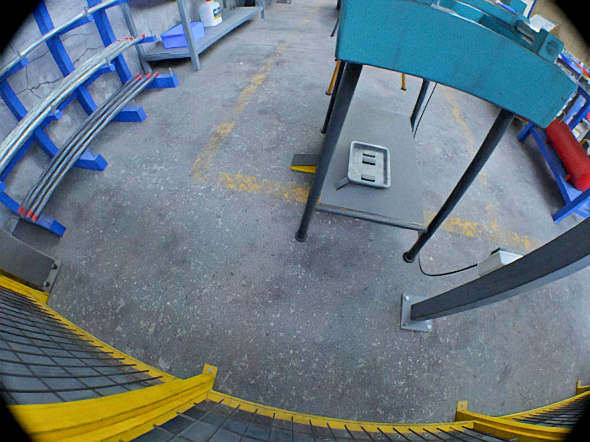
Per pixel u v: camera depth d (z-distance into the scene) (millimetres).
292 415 536
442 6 443
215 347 745
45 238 910
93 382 435
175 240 942
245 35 2207
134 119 1347
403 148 926
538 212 1090
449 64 260
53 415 140
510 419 472
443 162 1231
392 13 225
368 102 1494
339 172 841
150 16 1530
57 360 424
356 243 960
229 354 736
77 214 991
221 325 784
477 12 414
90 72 922
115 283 832
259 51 1926
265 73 1671
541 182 1232
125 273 856
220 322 789
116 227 962
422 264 918
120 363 679
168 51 1631
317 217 1016
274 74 1662
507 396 621
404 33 244
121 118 1349
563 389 573
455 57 248
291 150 1217
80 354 569
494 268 428
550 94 221
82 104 1239
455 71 266
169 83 1551
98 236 934
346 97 423
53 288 786
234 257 915
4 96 595
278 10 2936
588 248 203
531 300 822
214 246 935
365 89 1589
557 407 445
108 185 1088
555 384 599
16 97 671
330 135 511
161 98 1509
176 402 400
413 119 1059
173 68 1787
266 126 1316
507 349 722
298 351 751
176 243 935
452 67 263
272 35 2195
